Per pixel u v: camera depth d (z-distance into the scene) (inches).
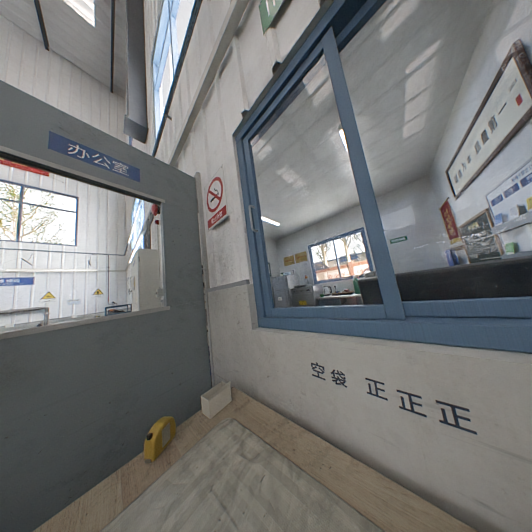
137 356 24.67
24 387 16.95
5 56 151.98
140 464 15.12
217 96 32.34
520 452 8.43
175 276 31.49
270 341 21.42
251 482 12.05
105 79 205.14
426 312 13.11
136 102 87.96
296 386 18.44
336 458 13.16
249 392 24.53
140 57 94.76
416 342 12.44
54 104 170.94
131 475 14.24
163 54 74.78
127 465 15.21
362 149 15.37
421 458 11.08
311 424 17.06
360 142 15.49
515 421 8.54
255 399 23.53
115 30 170.26
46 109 22.06
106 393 21.43
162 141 65.76
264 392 22.19
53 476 17.29
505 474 8.74
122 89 216.18
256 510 10.55
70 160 22.97
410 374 11.51
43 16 157.83
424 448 10.98
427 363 10.90
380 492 10.73
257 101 25.12
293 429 16.38
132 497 12.56
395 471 12.08
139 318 25.76
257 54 24.66
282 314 22.34
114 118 211.06
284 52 20.85
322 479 11.91
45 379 18.02
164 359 27.39
